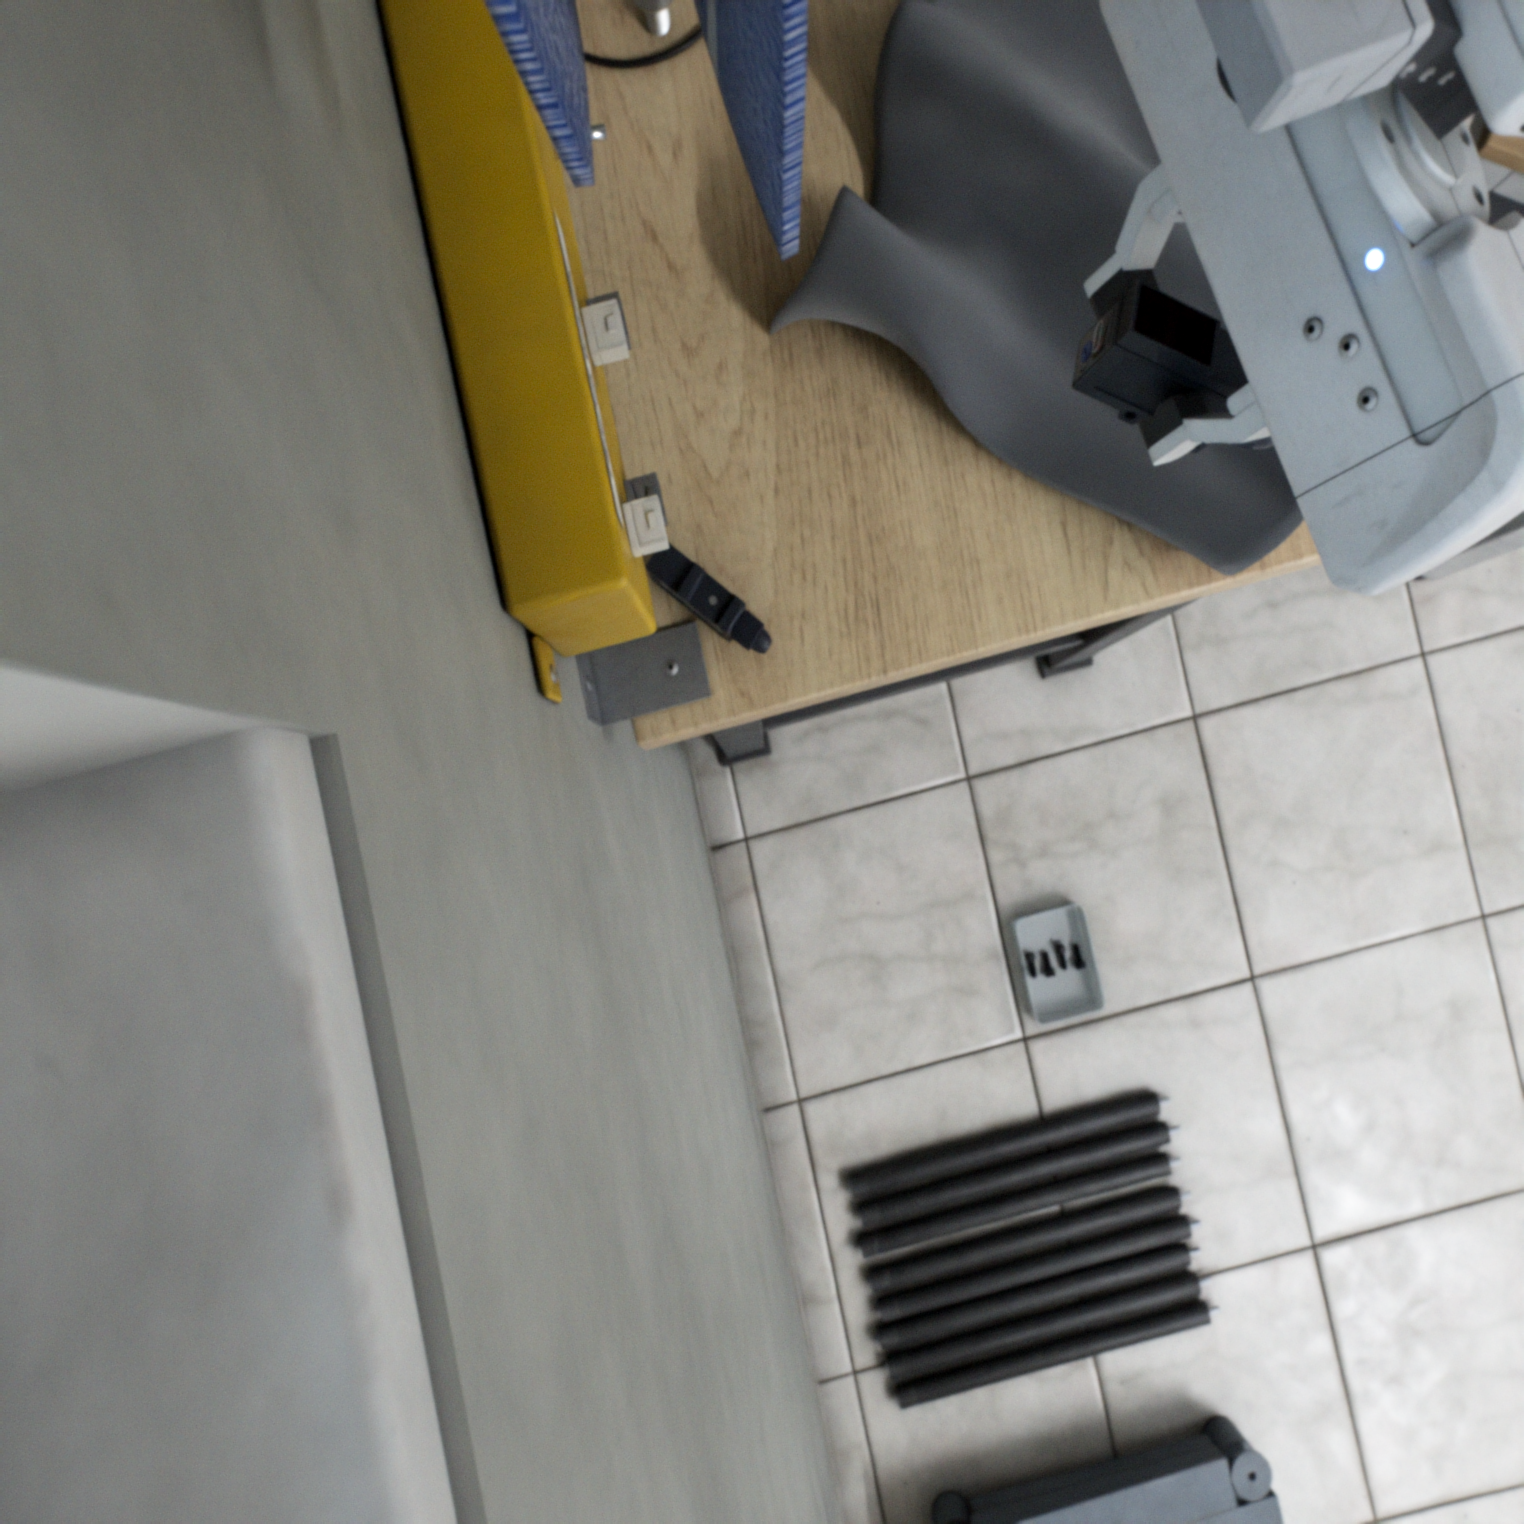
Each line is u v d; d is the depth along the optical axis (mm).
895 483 719
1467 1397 1544
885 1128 1551
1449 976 1560
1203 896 1562
